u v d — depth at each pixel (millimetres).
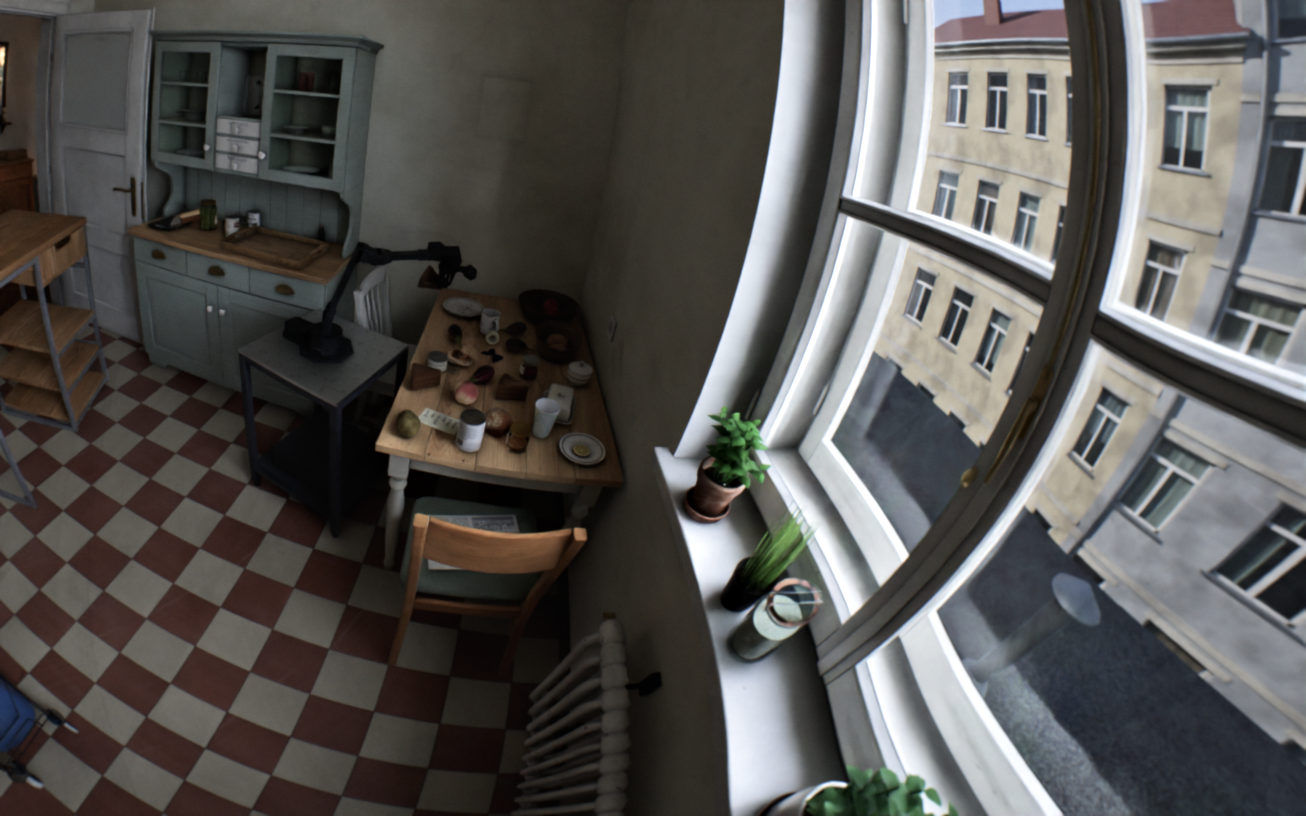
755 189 748
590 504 1101
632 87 1786
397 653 893
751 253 743
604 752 271
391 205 2326
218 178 2451
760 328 759
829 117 674
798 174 704
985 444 156
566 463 1102
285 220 2412
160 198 2595
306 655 879
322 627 1007
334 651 918
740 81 845
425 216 2304
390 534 1251
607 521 1081
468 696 783
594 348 1766
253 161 2093
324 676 809
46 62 2214
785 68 680
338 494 1380
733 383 785
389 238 2357
